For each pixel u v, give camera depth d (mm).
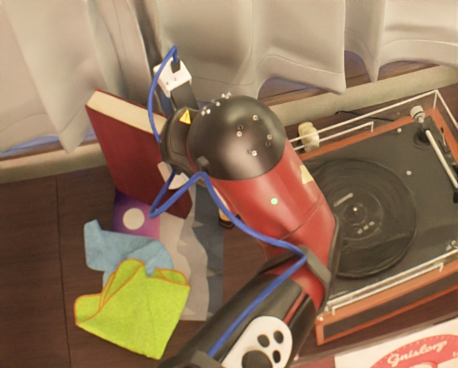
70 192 1149
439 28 1298
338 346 984
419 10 1276
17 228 1084
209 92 1260
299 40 1233
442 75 1427
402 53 1345
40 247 1064
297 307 600
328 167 1099
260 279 616
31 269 1031
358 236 1013
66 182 1163
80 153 1248
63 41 1087
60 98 1112
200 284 1047
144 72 1111
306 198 682
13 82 1102
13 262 1035
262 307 573
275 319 566
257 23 1208
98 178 1176
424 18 1287
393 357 1144
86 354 937
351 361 1109
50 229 1092
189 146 711
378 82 1377
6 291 993
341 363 1104
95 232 1083
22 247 1059
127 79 1153
